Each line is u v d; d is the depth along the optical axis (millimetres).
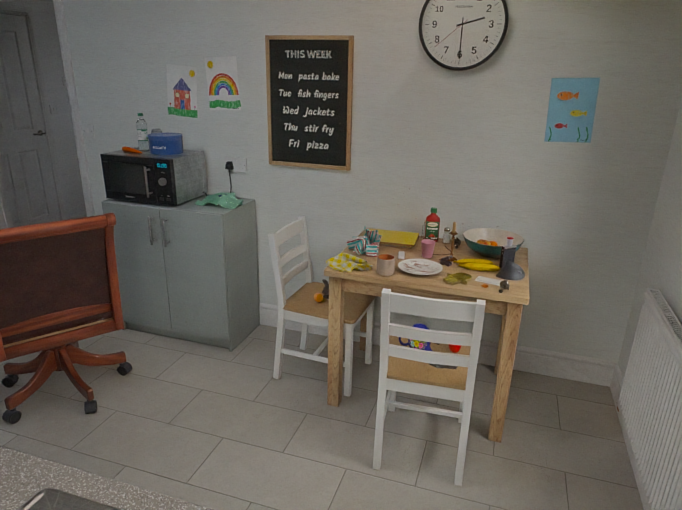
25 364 2700
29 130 4732
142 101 3216
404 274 2351
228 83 2997
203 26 2932
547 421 2571
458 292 2214
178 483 2143
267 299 3412
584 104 2465
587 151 2528
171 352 3117
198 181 3122
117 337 3275
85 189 3570
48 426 2463
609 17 2322
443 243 2782
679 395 1672
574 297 2779
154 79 3140
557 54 2432
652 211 2525
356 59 2728
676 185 2245
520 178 2666
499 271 2353
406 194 2883
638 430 2054
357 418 2564
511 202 2720
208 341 3199
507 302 2202
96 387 2766
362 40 2687
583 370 2880
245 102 3004
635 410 2132
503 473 2233
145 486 2125
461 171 2748
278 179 3099
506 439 2439
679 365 1706
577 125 2503
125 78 3200
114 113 3309
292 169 3050
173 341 3241
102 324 2527
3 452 1006
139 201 2993
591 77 2420
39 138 4842
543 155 2596
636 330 2256
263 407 2632
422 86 2669
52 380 2819
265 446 2362
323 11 2700
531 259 2785
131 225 3032
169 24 2992
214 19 2898
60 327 2450
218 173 3215
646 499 1847
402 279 2295
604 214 2597
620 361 2774
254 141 3067
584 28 2365
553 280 2785
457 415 2305
